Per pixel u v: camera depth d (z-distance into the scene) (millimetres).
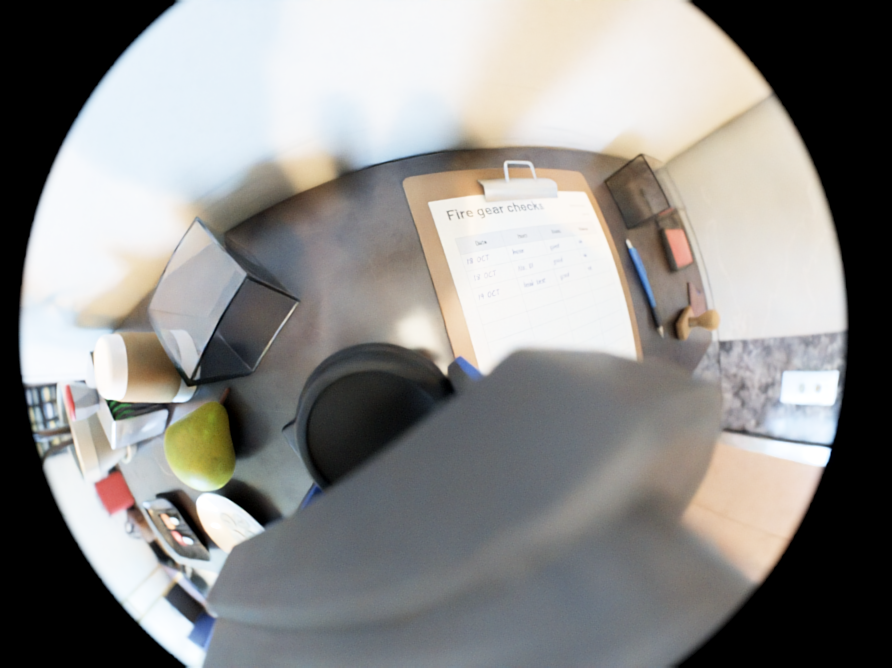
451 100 134
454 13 51
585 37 56
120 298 105
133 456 110
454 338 182
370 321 177
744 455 207
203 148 75
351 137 145
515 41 74
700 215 241
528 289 193
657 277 232
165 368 100
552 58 87
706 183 190
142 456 116
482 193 194
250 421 156
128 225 65
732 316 226
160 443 129
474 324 184
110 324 110
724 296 240
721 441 282
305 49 53
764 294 128
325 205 177
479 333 184
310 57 61
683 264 233
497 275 189
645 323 221
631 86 96
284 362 165
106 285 74
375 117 133
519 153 209
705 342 257
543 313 193
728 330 242
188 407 144
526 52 84
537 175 206
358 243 179
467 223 189
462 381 66
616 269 214
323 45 56
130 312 130
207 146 76
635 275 223
